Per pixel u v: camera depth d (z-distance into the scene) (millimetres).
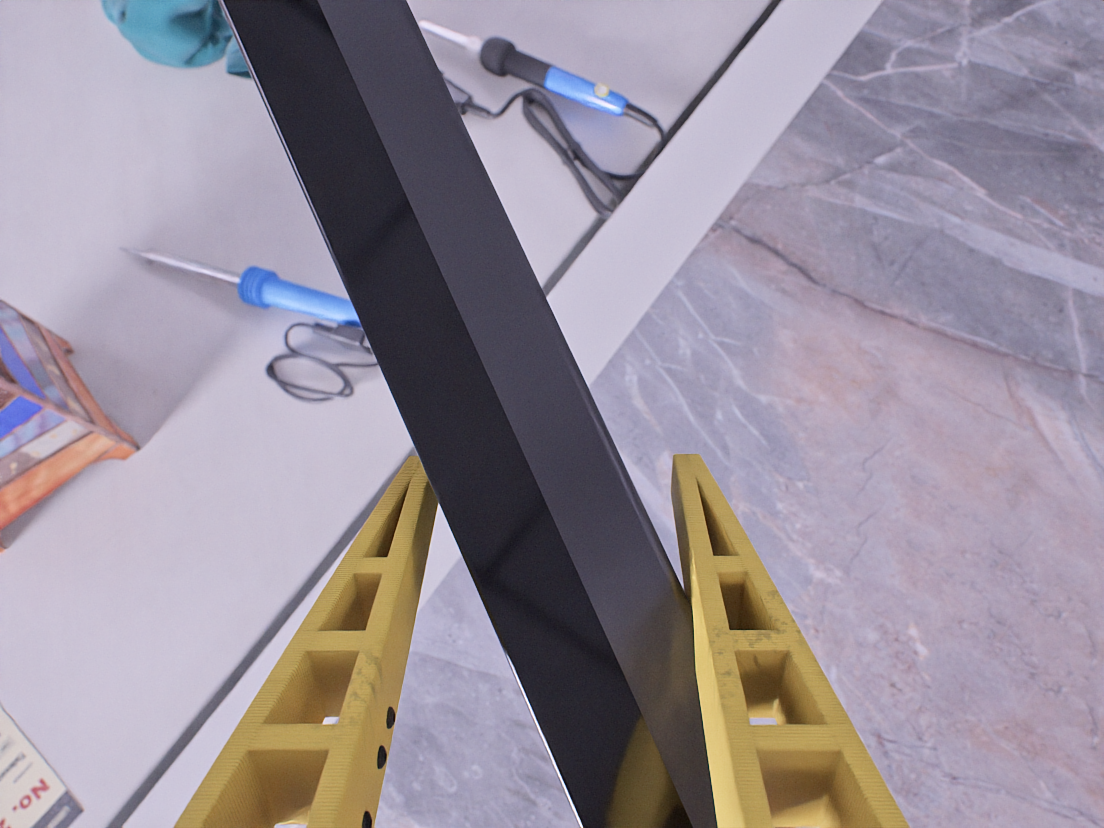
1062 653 397
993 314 459
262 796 87
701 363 467
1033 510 421
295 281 610
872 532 425
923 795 382
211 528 550
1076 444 430
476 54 646
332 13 118
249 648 521
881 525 426
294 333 595
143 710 513
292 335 595
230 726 426
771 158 509
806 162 506
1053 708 389
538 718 104
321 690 99
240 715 428
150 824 414
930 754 388
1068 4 526
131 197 652
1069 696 390
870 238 483
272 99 115
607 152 622
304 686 95
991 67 515
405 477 124
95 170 665
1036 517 420
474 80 658
